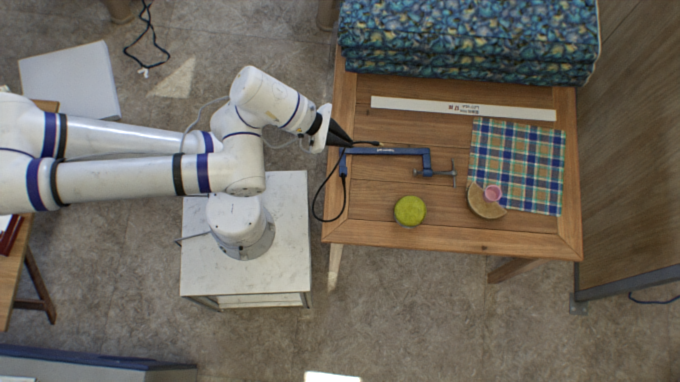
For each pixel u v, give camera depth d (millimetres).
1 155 1301
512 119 1842
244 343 2384
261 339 2390
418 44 1681
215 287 1829
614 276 2136
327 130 1427
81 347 2362
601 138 2370
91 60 2665
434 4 1704
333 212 1742
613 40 2358
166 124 2641
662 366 2403
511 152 1809
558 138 1826
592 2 1720
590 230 2380
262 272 1846
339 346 2391
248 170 1351
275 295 2293
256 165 1366
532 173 1791
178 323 2399
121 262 2462
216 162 1350
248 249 1788
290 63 2744
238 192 1376
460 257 2508
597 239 2307
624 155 2160
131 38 2758
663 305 2474
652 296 2483
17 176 1289
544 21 1698
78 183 1314
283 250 1867
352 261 2490
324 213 1740
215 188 1366
